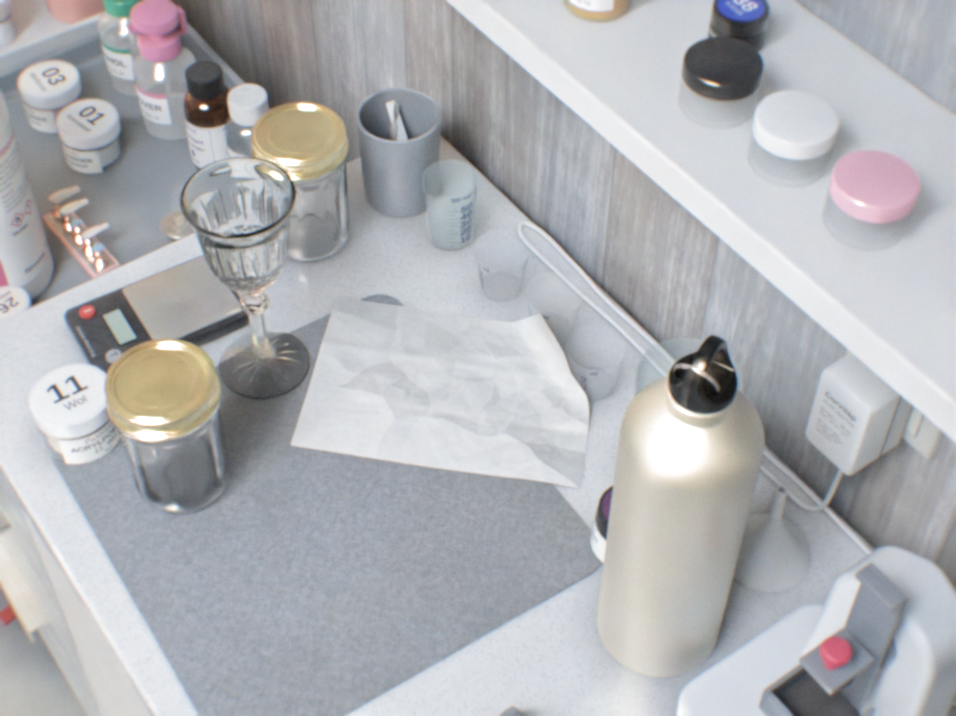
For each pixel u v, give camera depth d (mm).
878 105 800
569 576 1001
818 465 1060
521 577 1000
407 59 1322
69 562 1008
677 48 831
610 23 845
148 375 970
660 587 875
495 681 952
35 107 1431
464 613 981
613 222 1148
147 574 1000
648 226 1108
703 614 904
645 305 1164
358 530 1024
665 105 798
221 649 963
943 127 788
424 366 1120
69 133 1386
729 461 797
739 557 999
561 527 1027
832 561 1013
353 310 1157
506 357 1130
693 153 773
